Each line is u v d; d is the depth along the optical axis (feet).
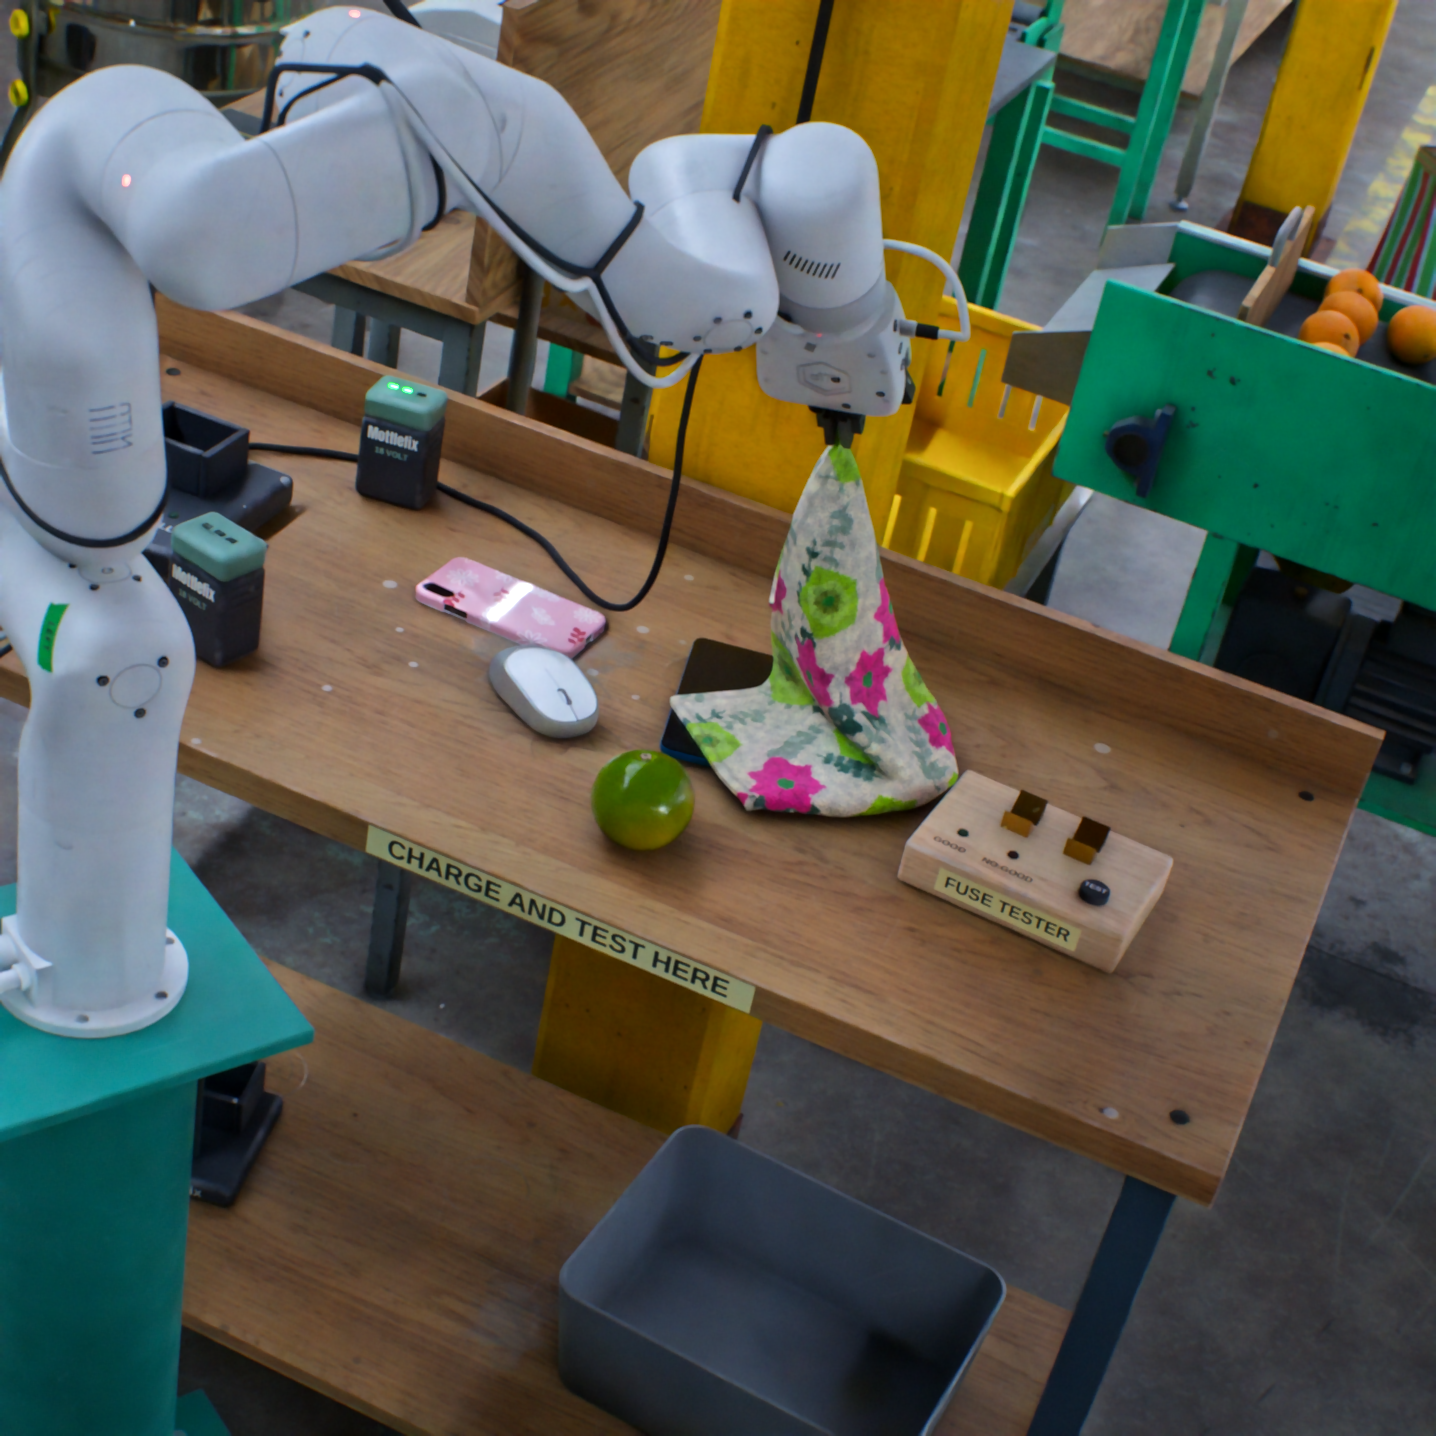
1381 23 16.863
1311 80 17.224
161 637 4.476
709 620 6.435
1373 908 10.930
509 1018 9.279
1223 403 8.892
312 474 6.724
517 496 6.823
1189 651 9.426
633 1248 7.139
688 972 5.257
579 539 6.679
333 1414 7.554
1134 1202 5.144
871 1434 6.853
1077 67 18.213
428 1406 6.684
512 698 5.875
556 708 5.824
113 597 4.455
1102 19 19.111
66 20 12.727
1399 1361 8.550
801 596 5.722
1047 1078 5.095
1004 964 5.401
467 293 7.520
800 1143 8.975
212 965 5.175
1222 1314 8.600
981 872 5.482
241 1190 7.242
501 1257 7.200
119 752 4.578
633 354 9.423
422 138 3.909
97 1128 5.020
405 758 5.664
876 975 5.288
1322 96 17.245
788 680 6.045
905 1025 5.161
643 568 6.606
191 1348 7.673
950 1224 8.751
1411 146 20.897
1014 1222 8.817
